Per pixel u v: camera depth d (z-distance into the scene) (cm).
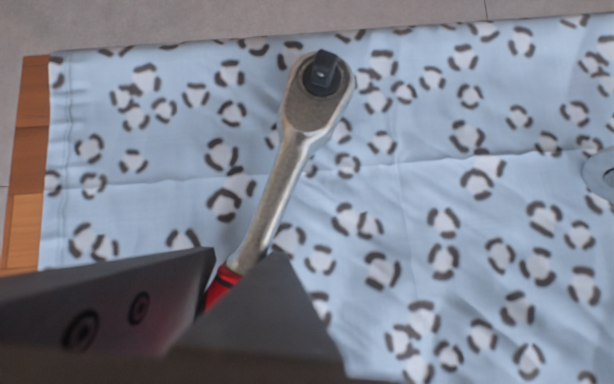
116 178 13.7
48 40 98.9
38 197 13.6
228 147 14.0
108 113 14.3
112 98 14.4
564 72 15.0
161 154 13.9
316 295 12.7
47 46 98.5
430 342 12.4
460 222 13.4
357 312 12.6
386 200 13.6
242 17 101.4
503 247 13.2
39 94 14.6
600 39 15.2
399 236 13.3
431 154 14.0
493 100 14.6
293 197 13.6
